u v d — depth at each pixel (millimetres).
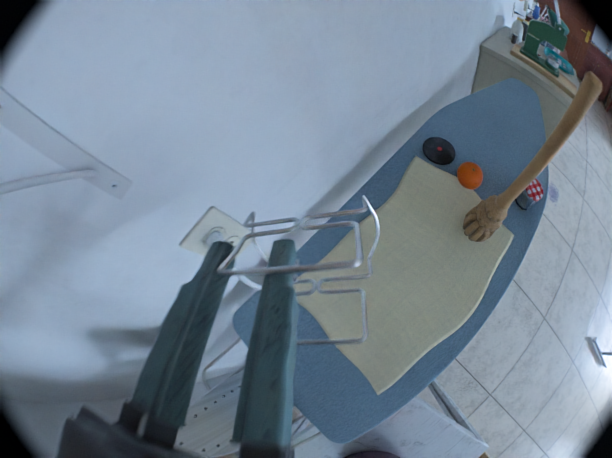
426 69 334
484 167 329
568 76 233
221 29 117
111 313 217
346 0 147
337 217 389
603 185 600
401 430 289
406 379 268
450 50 330
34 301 99
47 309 119
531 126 307
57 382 148
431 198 347
